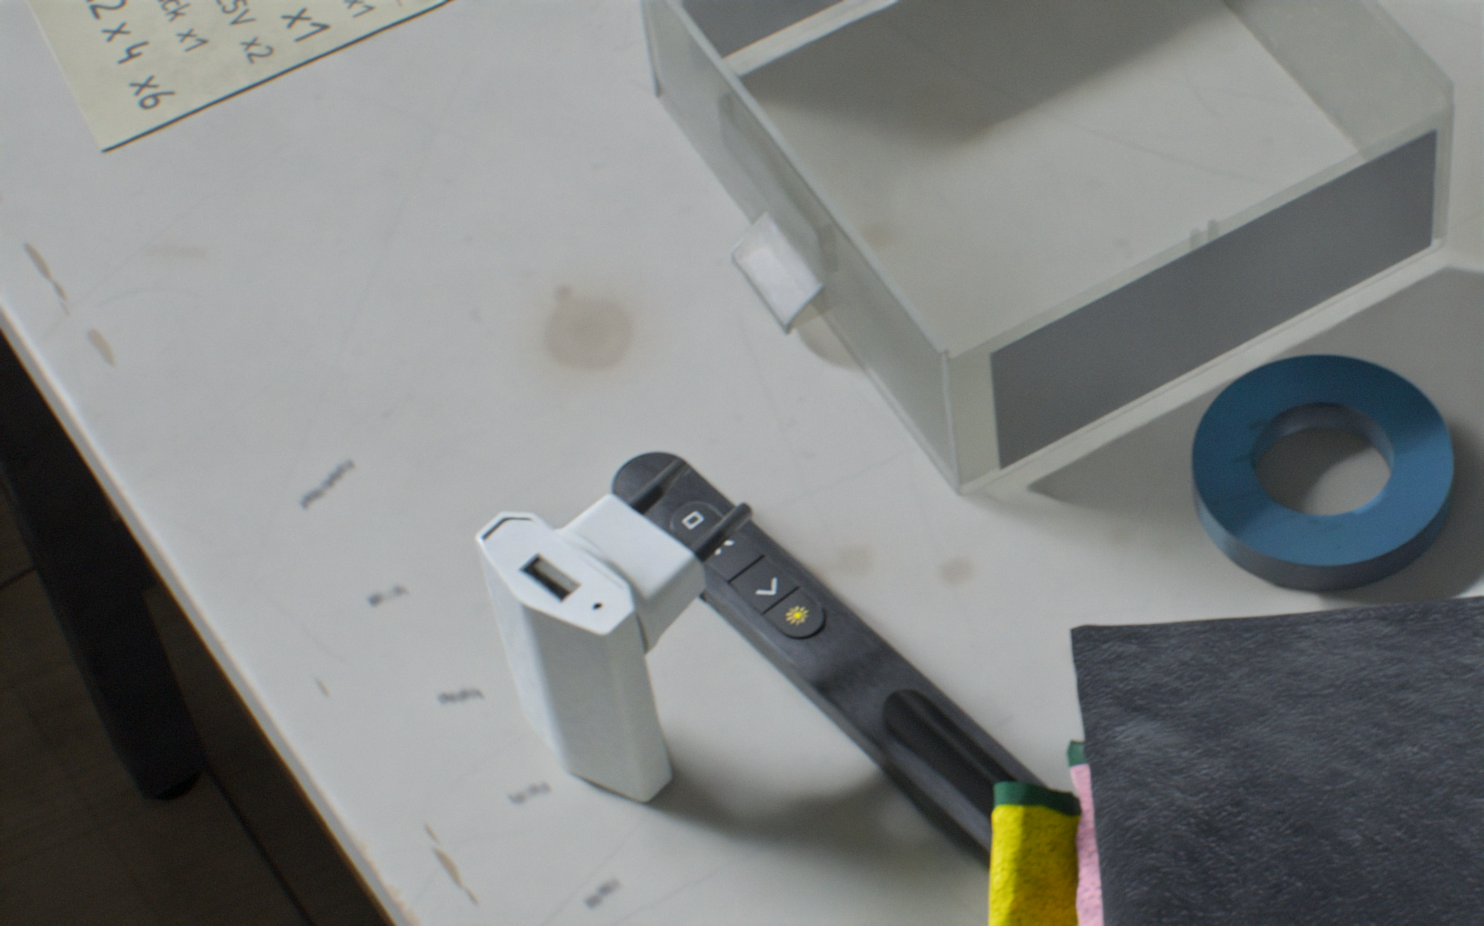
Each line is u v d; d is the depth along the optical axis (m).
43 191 0.965
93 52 0.992
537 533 0.817
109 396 0.926
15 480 1.527
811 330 0.932
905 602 0.885
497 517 0.819
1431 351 0.924
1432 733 0.838
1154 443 0.910
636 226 0.952
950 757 0.839
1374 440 0.905
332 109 0.978
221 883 1.715
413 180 0.963
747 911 0.839
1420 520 0.883
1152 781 0.827
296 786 1.533
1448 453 0.894
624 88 0.979
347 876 1.716
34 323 0.940
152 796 1.724
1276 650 0.867
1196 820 0.819
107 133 0.975
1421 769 0.829
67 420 0.935
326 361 0.930
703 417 0.917
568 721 0.839
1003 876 0.816
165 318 0.940
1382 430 0.898
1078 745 0.844
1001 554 0.892
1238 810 0.822
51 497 1.548
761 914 0.839
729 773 0.860
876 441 0.912
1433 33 0.983
